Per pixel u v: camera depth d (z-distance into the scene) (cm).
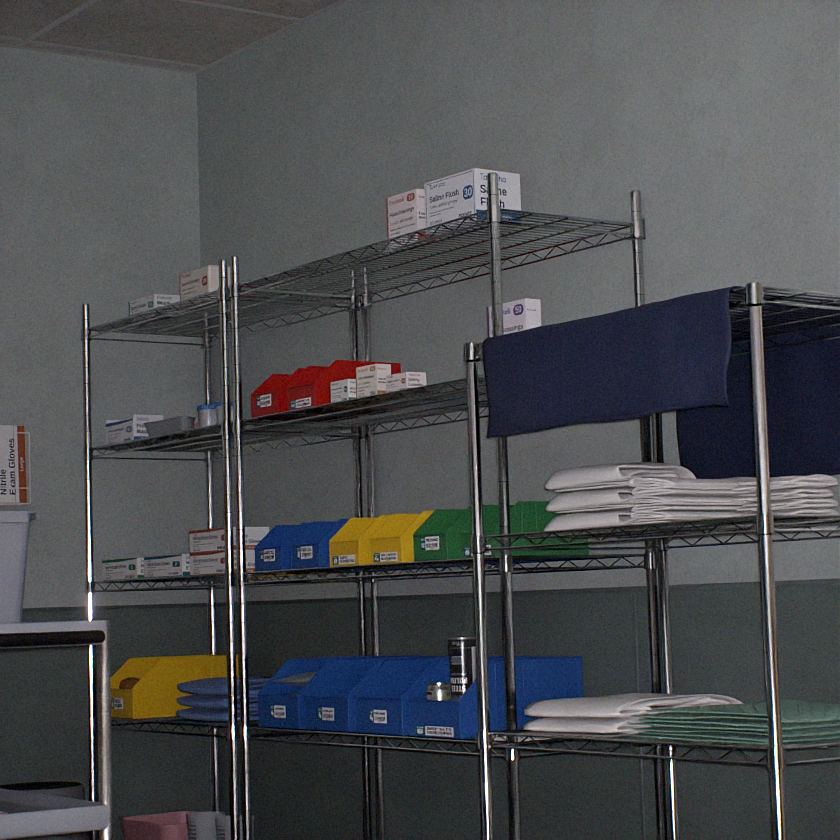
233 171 651.0
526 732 422.3
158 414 653.0
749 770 450.3
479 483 433.7
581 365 405.1
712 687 460.8
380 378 504.3
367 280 555.5
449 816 543.3
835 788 428.9
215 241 659.5
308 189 612.5
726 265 461.1
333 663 528.8
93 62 651.5
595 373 402.0
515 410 422.4
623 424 489.1
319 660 554.5
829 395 424.4
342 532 517.7
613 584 490.4
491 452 532.6
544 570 512.7
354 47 593.5
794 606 440.4
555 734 413.0
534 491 517.0
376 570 552.8
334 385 518.7
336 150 600.1
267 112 634.2
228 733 549.3
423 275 549.6
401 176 571.3
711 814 459.9
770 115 450.9
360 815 579.0
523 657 504.8
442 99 555.8
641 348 388.8
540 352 415.6
